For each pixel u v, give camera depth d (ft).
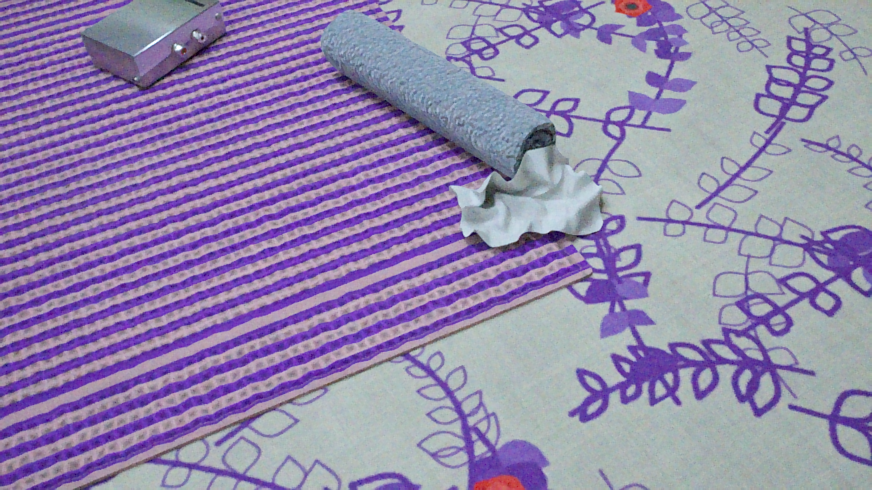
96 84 2.447
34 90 2.438
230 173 2.190
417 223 2.056
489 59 2.480
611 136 2.249
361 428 1.713
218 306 1.912
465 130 2.100
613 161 2.188
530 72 2.435
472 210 2.036
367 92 2.384
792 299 1.886
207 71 2.470
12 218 2.111
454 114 2.114
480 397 1.751
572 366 1.792
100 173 2.206
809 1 2.616
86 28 2.629
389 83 2.226
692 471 1.631
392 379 1.785
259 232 2.054
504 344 1.833
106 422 1.729
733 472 1.627
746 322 1.850
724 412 1.710
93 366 1.819
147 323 1.888
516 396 1.749
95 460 1.675
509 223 2.039
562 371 1.785
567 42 2.521
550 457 1.659
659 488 1.610
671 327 1.848
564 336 1.842
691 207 2.075
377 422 1.721
